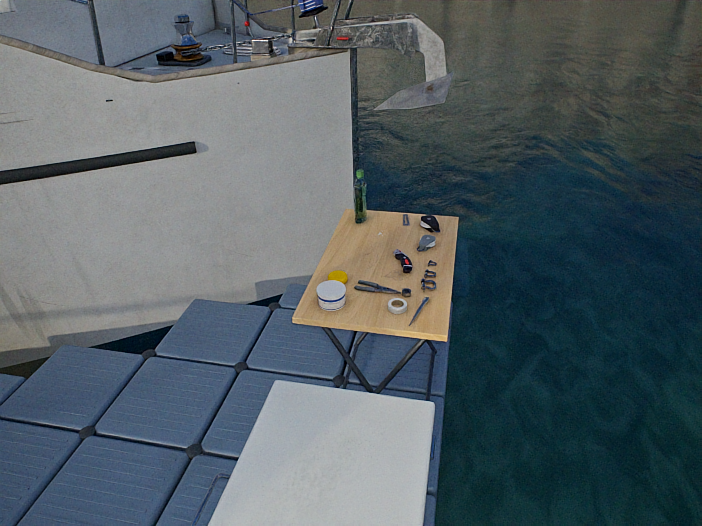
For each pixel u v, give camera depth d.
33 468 2.126
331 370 2.548
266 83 2.767
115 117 2.517
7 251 2.674
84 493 2.024
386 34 2.734
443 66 2.796
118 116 2.520
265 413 1.601
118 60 3.118
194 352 2.684
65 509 1.970
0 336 2.919
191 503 1.975
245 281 3.384
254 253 3.304
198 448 2.184
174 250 3.044
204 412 2.347
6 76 2.259
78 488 2.043
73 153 2.531
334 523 1.300
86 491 2.031
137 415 2.341
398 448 1.481
